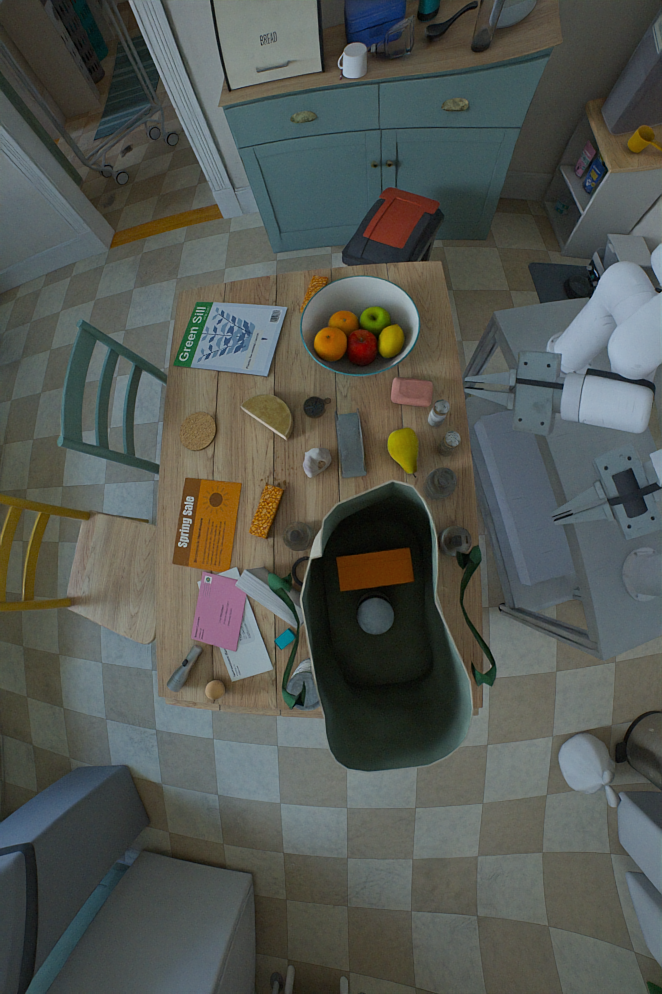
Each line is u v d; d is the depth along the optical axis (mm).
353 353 794
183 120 1272
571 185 1354
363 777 1359
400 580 583
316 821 1344
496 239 1683
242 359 898
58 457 1819
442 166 1255
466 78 890
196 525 846
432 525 467
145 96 2456
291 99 972
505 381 572
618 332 385
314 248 1811
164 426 903
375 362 834
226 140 1427
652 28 969
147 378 1811
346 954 1203
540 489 1223
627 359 382
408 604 752
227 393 893
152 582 1154
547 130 1294
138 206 2106
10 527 952
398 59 904
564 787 1218
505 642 1379
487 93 925
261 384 884
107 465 1760
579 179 1355
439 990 1140
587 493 493
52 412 1880
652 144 1038
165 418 907
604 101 1132
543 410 531
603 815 1165
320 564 722
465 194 1394
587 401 464
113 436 1783
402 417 825
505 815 1235
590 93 1165
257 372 886
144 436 1755
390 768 456
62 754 1542
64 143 2517
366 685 735
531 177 1545
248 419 873
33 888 869
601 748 1106
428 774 1325
